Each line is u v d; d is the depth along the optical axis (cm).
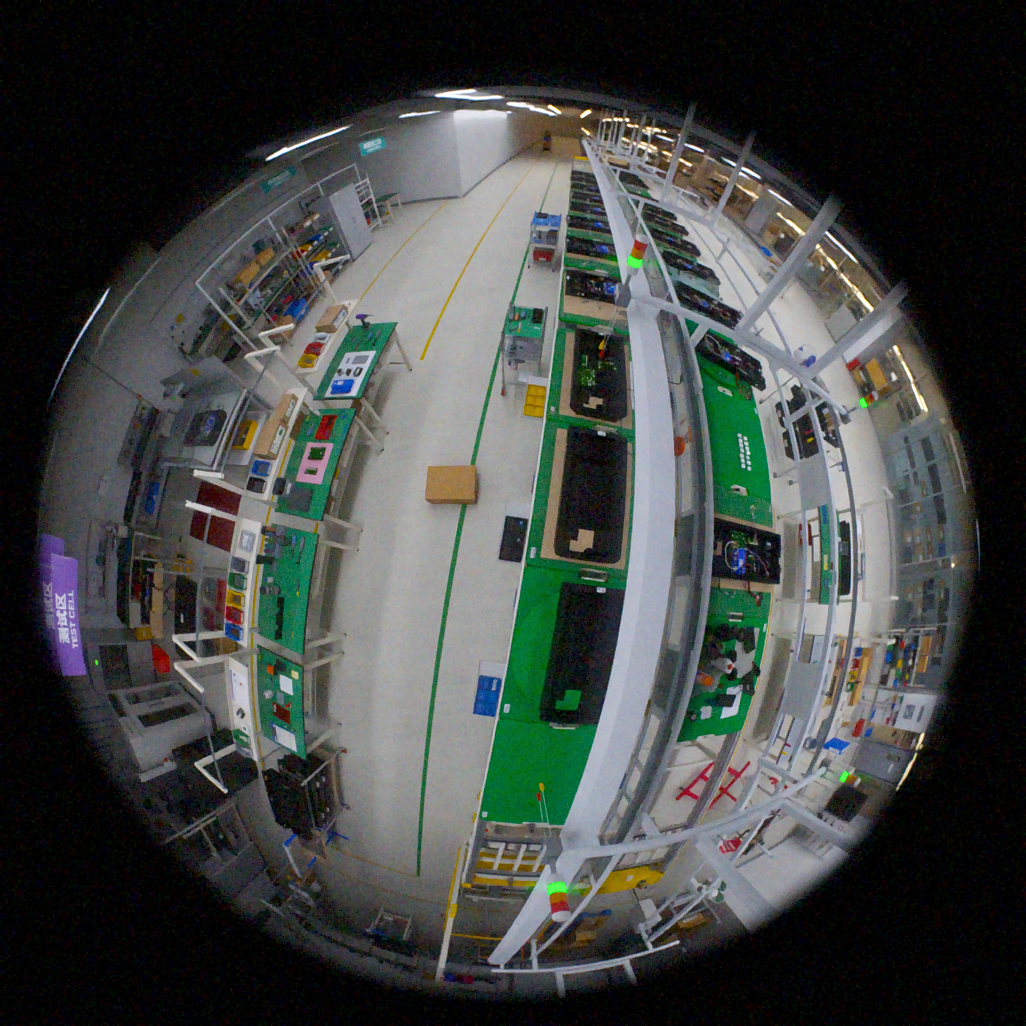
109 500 168.8
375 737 247.1
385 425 304.3
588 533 202.0
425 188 393.8
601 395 220.6
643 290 119.1
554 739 177.5
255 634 263.5
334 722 248.5
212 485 296.8
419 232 393.1
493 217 402.3
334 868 190.1
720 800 217.3
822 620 258.6
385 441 300.8
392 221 406.2
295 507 206.4
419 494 290.4
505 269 355.2
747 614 190.1
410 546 281.7
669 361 149.9
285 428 172.5
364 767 239.0
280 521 286.8
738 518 203.9
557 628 178.2
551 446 213.1
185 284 170.0
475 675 261.1
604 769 81.4
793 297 410.6
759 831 107.2
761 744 231.2
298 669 184.5
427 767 241.8
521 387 310.9
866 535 279.6
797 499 290.2
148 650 228.6
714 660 170.8
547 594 195.6
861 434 322.0
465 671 261.7
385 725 250.2
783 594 268.4
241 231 209.9
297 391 181.7
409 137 200.8
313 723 246.9
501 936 144.7
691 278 264.0
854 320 250.7
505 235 381.5
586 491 206.8
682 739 173.4
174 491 298.4
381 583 275.7
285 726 173.3
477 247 371.5
